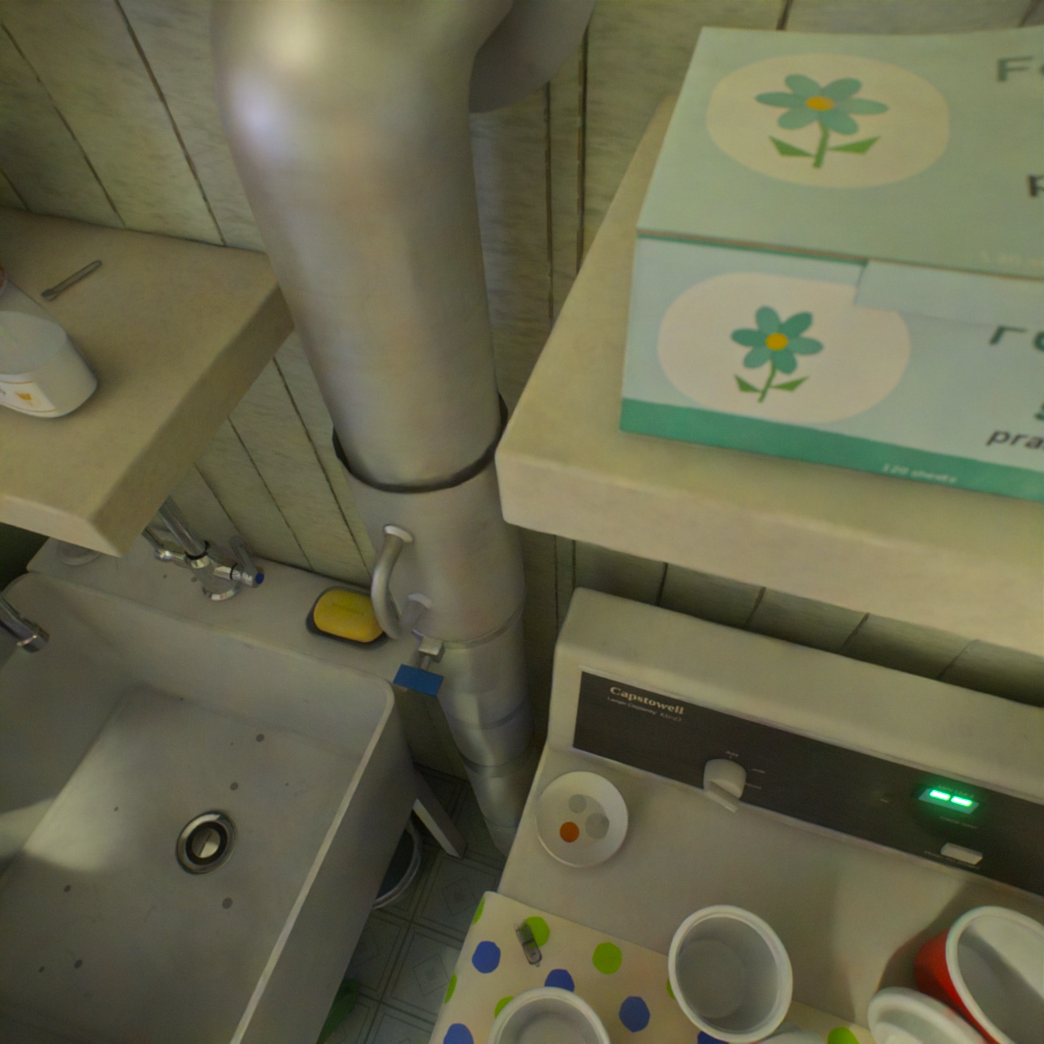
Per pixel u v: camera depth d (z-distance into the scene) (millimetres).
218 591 942
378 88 269
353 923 971
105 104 475
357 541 866
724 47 224
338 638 904
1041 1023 588
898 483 218
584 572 754
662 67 351
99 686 1160
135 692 1222
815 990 639
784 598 675
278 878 1051
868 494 217
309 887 756
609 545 254
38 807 1097
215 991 976
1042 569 200
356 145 277
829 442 215
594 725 706
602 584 761
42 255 543
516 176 422
